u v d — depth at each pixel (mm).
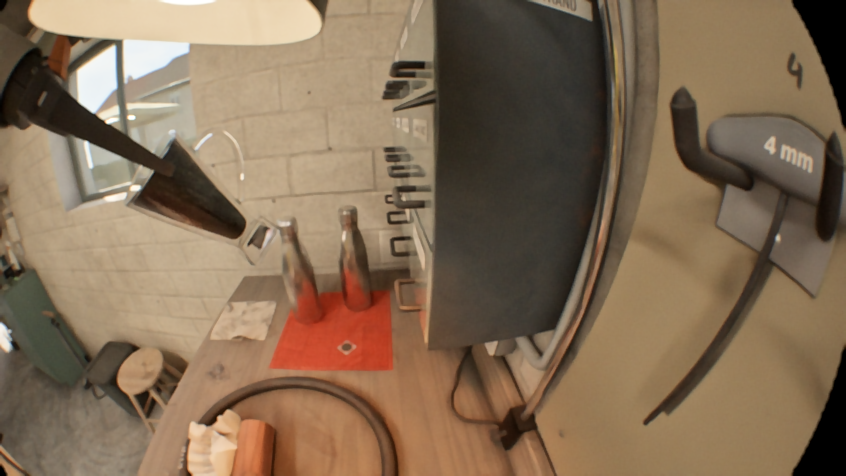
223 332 535
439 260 201
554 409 207
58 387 736
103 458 550
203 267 822
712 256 75
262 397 401
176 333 961
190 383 397
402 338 554
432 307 222
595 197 189
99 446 596
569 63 141
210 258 809
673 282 100
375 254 856
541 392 248
